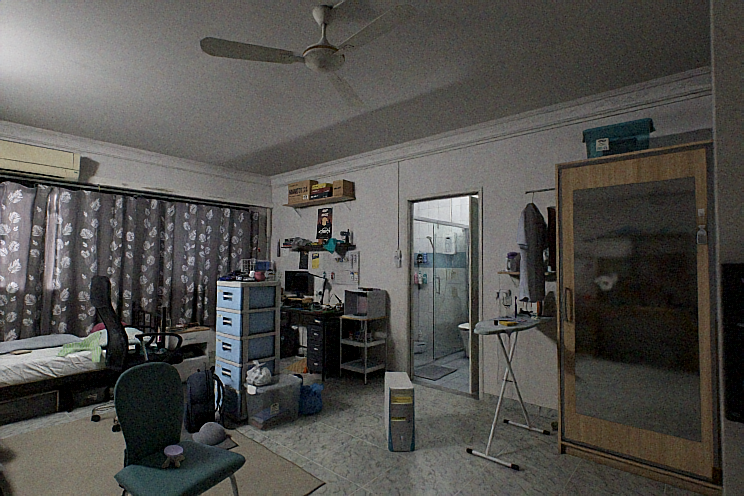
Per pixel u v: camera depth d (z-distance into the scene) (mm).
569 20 2074
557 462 2495
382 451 2627
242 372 3100
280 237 5810
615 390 2419
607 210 2479
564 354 2621
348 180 4887
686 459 2185
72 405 3436
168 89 2928
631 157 2398
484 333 2401
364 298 4476
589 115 3080
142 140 4151
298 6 1975
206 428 2720
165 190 4741
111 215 4254
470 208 3827
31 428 2955
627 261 2398
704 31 2163
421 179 4151
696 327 2173
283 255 5721
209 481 1481
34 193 3769
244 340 3119
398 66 2567
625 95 2883
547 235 2994
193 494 1416
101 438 2784
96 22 2117
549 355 3238
